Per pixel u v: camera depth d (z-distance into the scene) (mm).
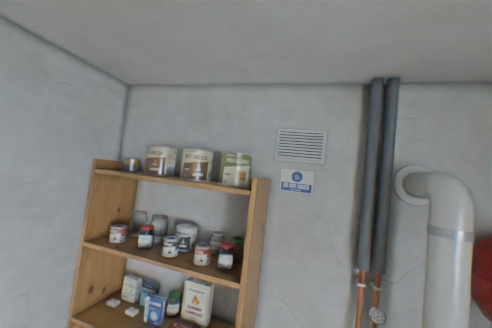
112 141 1362
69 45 999
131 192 1307
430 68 847
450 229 658
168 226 1267
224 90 1242
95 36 899
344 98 1059
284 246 1076
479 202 876
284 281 1060
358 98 1041
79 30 869
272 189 1117
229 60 965
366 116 1025
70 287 1197
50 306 1107
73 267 1199
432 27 640
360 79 997
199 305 1061
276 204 1104
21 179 948
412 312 908
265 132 1152
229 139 1211
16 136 918
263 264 1097
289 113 1126
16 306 972
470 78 884
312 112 1094
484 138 895
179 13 706
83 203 1219
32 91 954
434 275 675
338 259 1001
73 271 1201
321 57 859
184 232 1076
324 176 1052
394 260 940
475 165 893
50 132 1036
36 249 1026
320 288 1011
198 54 945
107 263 1191
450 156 920
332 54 831
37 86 970
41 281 1057
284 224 1087
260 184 895
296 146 1090
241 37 792
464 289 635
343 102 1058
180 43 877
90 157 1236
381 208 910
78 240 1210
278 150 1114
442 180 714
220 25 741
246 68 1019
